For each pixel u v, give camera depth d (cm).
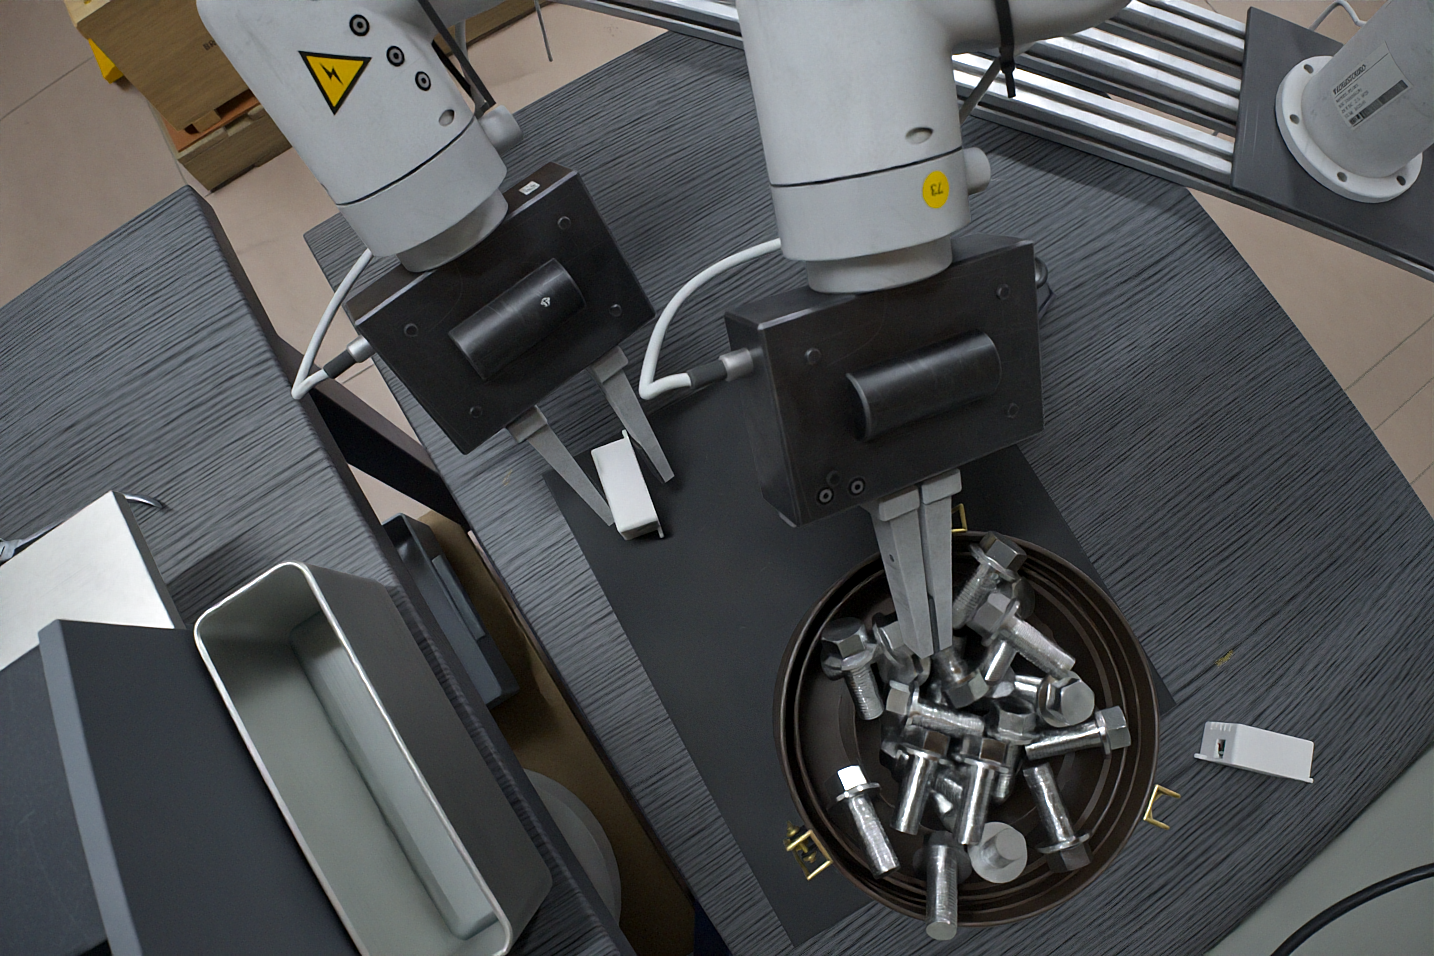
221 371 44.8
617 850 105.4
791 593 52.3
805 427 32.4
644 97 60.0
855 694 44.1
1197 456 55.0
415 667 38.0
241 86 131.5
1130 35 61.3
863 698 44.1
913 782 43.5
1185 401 55.8
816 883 48.8
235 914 25.1
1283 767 47.0
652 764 50.4
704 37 60.7
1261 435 55.4
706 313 56.6
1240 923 50.2
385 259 57.1
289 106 31.2
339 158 32.7
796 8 26.4
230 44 29.7
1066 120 57.1
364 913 31.3
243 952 24.3
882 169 29.2
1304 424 55.6
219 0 28.3
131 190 146.1
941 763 42.9
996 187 58.9
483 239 37.2
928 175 28.5
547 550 53.1
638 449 49.8
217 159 139.4
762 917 48.7
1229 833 49.9
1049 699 43.5
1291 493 54.5
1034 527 53.4
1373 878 45.1
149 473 43.6
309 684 39.2
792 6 26.4
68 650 24.9
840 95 27.2
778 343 30.7
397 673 35.3
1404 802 49.3
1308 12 159.0
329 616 32.3
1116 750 45.9
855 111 27.4
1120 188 59.1
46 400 44.4
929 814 49.6
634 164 58.8
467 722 41.2
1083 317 56.9
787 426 32.1
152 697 27.8
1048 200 58.8
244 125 137.2
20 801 24.5
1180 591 53.1
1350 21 159.0
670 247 57.5
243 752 31.4
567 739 108.1
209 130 134.3
